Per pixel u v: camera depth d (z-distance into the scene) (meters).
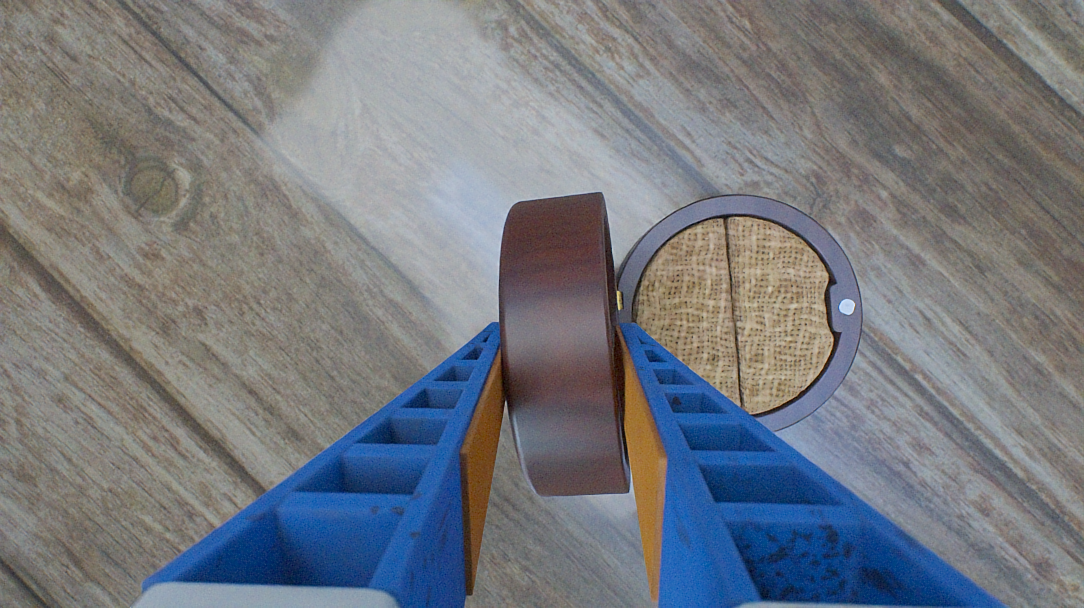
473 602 0.209
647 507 0.087
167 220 0.212
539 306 0.119
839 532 0.061
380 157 0.206
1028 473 0.194
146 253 0.213
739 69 0.196
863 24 0.193
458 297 0.206
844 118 0.194
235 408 0.213
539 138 0.202
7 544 0.221
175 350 0.214
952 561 0.196
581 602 0.206
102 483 0.218
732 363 0.182
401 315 0.207
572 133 0.201
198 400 0.214
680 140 0.198
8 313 0.218
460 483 0.080
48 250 0.216
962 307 0.193
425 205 0.205
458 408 0.091
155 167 0.212
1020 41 0.189
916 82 0.192
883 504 0.197
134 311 0.215
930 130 0.192
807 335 0.180
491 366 0.114
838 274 0.179
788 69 0.195
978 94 0.191
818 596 0.063
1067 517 0.193
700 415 0.088
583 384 0.117
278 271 0.210
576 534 0.205
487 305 0.205
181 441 0.215
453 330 0.206
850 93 0.194
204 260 0.212
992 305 0.193
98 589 0.219
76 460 0.218
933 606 0.052
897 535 0.058
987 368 0.193
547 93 0.201
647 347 0.124
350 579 0.066
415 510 0.063
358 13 0.205
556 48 0.200
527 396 0.120
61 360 0.217
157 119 0.211
